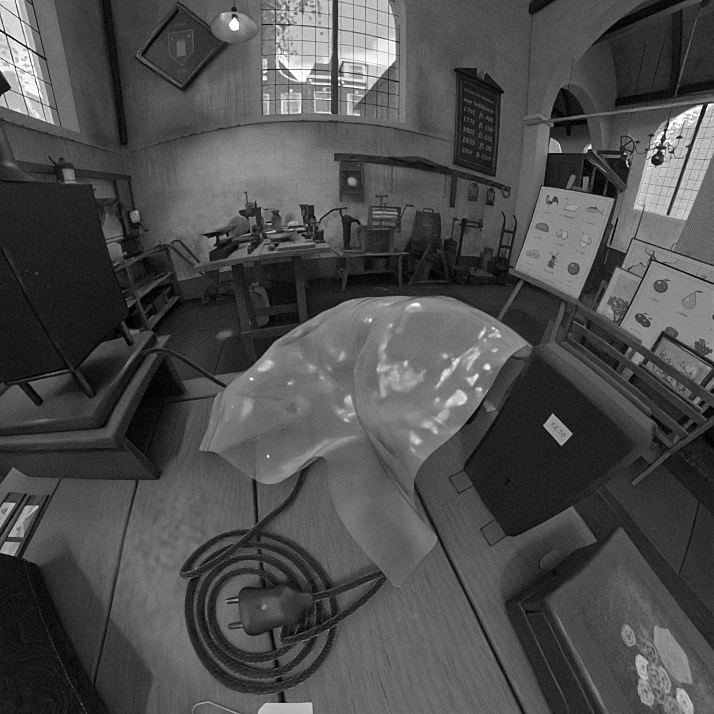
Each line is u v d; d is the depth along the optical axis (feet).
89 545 0.309
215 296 8.880
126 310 0.601
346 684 0.194
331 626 0.290
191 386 0.973
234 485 0.611
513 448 0.446
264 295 7.102
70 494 0.405
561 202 3.578
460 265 11.007
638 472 2.120
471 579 0.377
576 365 0.312
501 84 5.784
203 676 0.165
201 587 0.327
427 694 0.167
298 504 0.583
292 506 0.576
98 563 0.283
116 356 0.592
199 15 2.388
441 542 0.488
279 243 4.428
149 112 3.928
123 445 0.449
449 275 10.623
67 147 2.226
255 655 0.224
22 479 0.354
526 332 6.451
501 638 0.235
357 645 0.269
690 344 1.566
